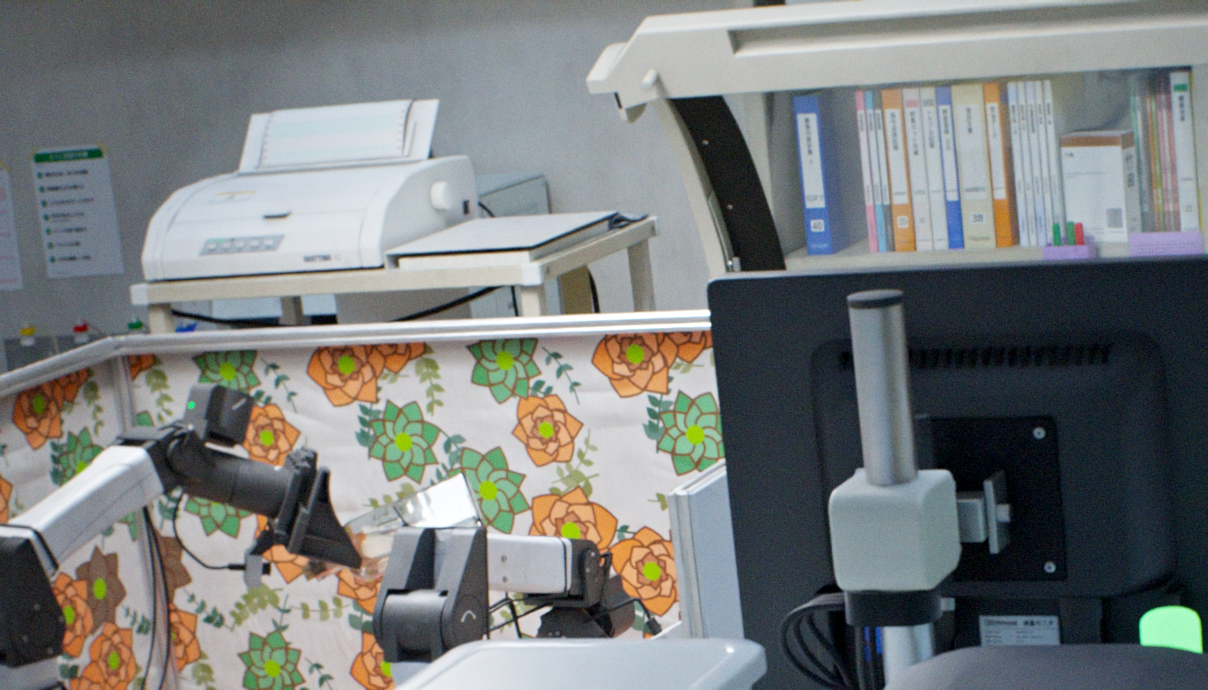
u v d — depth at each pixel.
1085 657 1.559
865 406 1.750
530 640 3.573
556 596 2.878
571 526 3.506
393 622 2.686
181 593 3.727
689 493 2.411
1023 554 1.861
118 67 6.193
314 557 3.046
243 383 3.603
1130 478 1.828
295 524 3.038
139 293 4.314
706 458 3.419
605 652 2.924
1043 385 1.829
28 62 6.264
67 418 3.555
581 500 3.491
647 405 3.425
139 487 2.926
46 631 2.826
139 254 6.313
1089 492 1.838
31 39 6.245
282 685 3.716
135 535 3.701
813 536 1.944
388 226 4.214
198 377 3.622
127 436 2.963
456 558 2.687
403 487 3.569
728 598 2.482
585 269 4.536
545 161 5.924
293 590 3.668
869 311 1.729
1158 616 1.632
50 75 6.255
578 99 5.859
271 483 3.037
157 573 3.722
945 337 1.870
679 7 5.728
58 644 2.840
